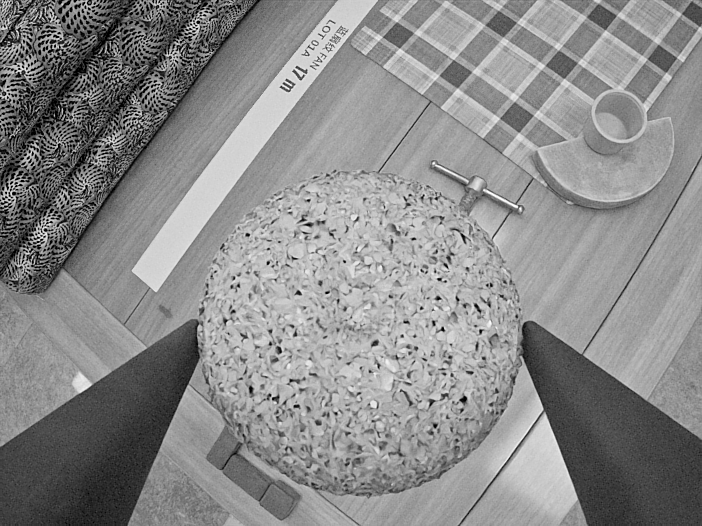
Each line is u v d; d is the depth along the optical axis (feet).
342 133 1.830
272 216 0.504
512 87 1.750
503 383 0.475
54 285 1.921
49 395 4.638
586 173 1.570
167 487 4.297
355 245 0.487
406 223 0.497
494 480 1.551
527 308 1.623
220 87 1.948
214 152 1.901
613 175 1.554
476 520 1.533
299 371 0.444
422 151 1.770
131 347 1.821
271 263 0.484
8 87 1.312
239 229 0.510
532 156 1.697
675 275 1.559
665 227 1.590
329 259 0.485
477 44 1.800
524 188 1.691
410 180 0.531
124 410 0.367
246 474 1.619
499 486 1.540
